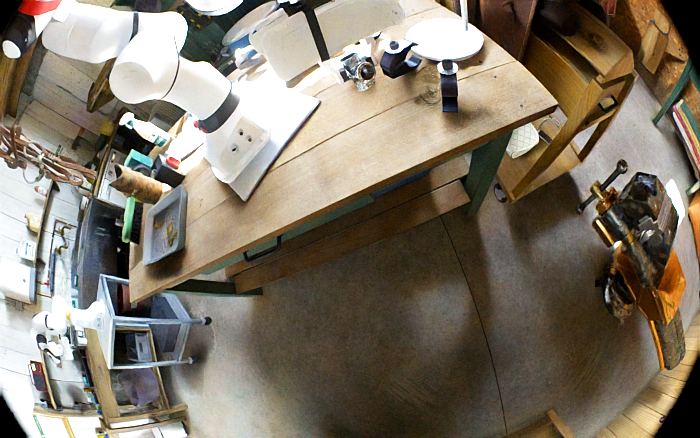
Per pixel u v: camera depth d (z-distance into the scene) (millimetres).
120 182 574
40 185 971
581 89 314
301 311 1248
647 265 335
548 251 834
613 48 167
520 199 957
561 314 719
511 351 781
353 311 1141
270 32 223
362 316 1116
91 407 700
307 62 262
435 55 413
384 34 515
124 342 1480
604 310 592
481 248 984
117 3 717
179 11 1180
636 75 174
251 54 1195
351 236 1006
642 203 313
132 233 710
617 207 481
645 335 348
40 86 714
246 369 1273
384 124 432
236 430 1155
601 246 689
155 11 1055
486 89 367
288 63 256
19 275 494
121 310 1462
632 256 418
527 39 363
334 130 474
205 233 552
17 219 629
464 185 921
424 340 967
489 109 355
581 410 443
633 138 628
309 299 1251
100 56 203
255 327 1333
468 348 874
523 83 336
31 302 580
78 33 126
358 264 1202
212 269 668
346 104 484
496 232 973
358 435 905
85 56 173
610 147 734
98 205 1363
